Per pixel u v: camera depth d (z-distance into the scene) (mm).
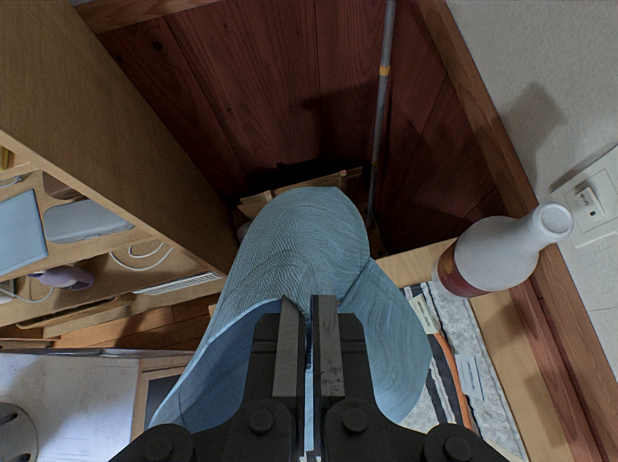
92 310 1303
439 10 581
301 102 1029
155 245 1099
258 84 918
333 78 969
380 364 200
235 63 835
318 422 88
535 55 428
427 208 913
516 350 570
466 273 448
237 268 213
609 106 350
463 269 451
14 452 622
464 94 573
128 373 681
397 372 229
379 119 963
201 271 1073
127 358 689
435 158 781
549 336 526
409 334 318
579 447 505
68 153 486
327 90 1009
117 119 668
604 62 342
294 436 80
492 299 592
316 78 952
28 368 693
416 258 615
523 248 366
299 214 199
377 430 75
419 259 614
